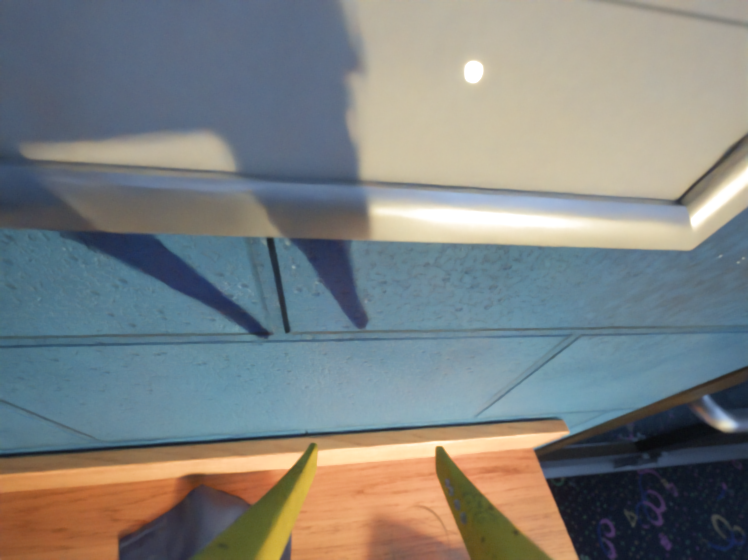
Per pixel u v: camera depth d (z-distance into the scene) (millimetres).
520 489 394
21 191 73
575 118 78
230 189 79
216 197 79
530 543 68
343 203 85
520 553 65
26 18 55
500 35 63
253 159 79
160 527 326
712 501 1224
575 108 76
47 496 334
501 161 86
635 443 1134
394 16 59
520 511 378
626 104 77
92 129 70
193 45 60
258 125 72
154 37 58
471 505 84
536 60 67
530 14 61
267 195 81
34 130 69
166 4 55
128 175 75
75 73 62
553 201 94
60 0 53
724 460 1347
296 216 84
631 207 98
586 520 1127
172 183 77
